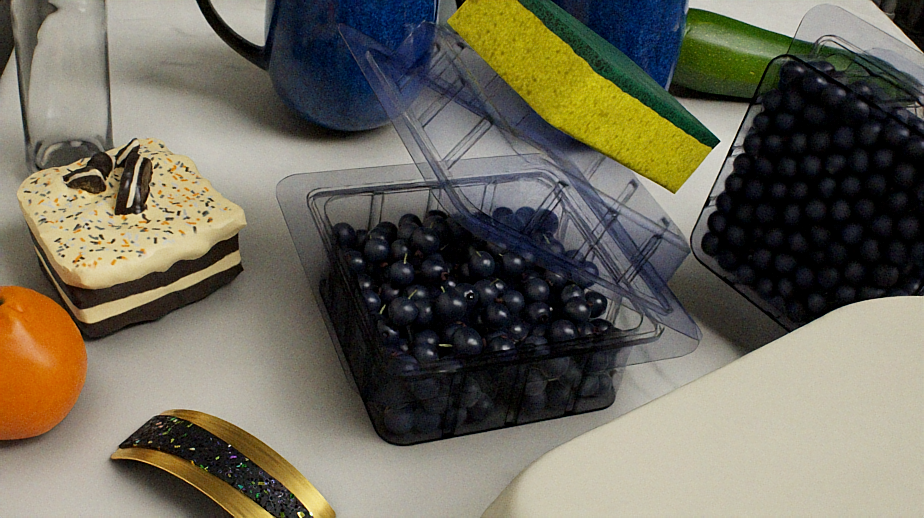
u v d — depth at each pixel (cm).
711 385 30.8
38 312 35.9
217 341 42.9
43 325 35.7
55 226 40.7
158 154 45.2
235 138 54.9
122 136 53.6
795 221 43.5
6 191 48.7
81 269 39.1
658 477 26.3
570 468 27.2
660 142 40.5
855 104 40.6
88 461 37.1
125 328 42.7
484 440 40.8
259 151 54.3
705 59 63.0
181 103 56.9
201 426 37.2
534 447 40.9
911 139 39.1
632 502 25.3
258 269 46.9
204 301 44.7
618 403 43.5
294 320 44.6
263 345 43.2
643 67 54.1
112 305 41.1
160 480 37.0
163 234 41.3
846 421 27.8
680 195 56.8
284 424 40.0
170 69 59.7
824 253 43.3
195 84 58.7
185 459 35.7
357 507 37.4
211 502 36.6
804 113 42.4
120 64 59.4
